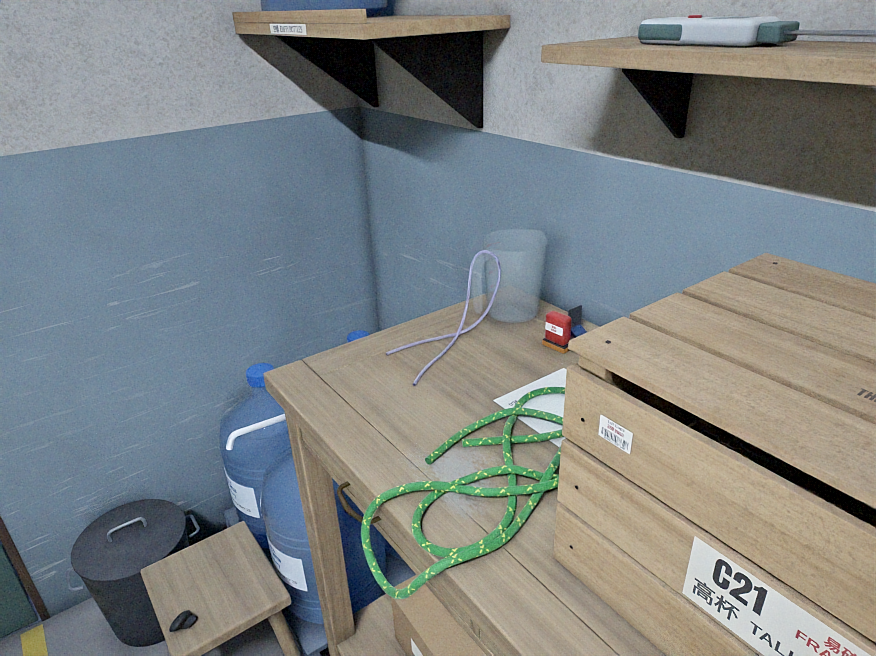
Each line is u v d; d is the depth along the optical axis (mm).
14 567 1534
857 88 702
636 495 530
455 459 818
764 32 660
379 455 832
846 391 458
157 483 1658
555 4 1006
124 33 1250
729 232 881
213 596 1297
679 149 905
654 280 1012
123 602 1435
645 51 703
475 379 989
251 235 1562
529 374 996
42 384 1398
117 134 1307
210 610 1267
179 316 1528
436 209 1463
